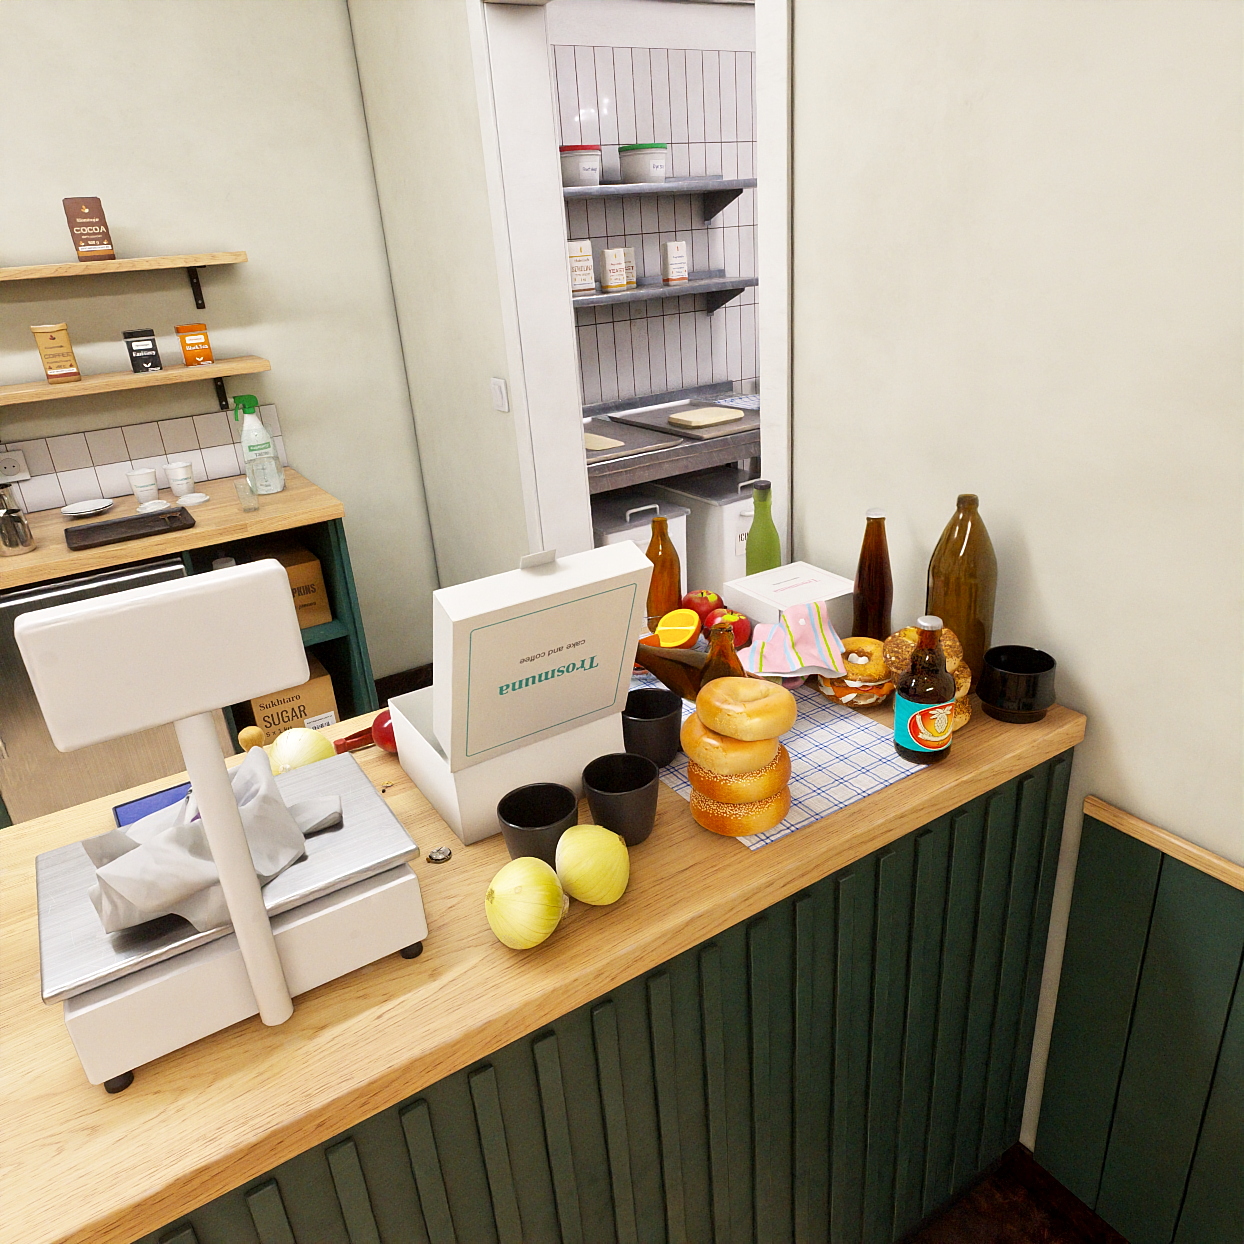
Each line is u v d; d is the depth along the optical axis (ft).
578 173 9.993
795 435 5.187
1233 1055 3.849
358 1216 2.648
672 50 10.926
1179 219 3.220
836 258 4.589
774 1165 3.812
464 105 7.503
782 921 3.346
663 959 3.001
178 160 8.658
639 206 11.298
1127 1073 4.342
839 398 4.824
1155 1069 4.201
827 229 4.589
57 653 2.055
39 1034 2.744
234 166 8.912
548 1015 2.797
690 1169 3.501
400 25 8.124
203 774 2.328
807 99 4.479
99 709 2.136
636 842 3.354
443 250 8.620
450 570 10.893
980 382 4.075
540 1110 2.961
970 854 3.906
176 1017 2.575
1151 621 3.696
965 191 3.891
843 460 4.919
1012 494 4.088
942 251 4.063
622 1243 3.367
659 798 3.654
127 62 8.238
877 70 4.100
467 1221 2.934
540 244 7.573
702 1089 3.391
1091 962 4.349
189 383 9.262
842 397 4.804
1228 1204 4.061
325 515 8.312
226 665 2.261
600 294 10.492
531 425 8.017
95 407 8.893
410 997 2.775
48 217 8.267
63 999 2.442
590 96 10.564
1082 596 3.928
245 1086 2.518
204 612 2.196
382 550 10.863
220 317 9.234
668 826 3.478
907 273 4.252
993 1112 4.737
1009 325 3.882
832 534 5.144
